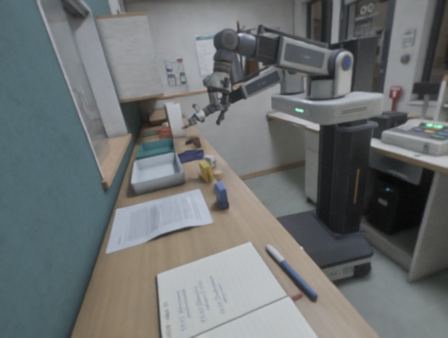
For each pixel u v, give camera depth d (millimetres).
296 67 836
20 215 328
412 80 2826
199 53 4495
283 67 845
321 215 1506
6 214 302
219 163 1002
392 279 1372
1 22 387
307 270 429
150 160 1047
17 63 406
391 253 1495
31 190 364
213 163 961
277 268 442
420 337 1081
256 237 531
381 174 1690
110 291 444
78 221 498
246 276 421
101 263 519
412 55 2764
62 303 377
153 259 509
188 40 4370
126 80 1284
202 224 602
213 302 382
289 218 1617
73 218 479
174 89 4606
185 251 519
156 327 367
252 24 4579
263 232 544
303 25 4615
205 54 4531
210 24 4377
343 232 1367
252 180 2841
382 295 1290
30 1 510
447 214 1191
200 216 631
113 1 2313
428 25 2611
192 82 4653
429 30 2637
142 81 1307
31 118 410
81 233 499
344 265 1319
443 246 1292
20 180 344
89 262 505
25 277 310
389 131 1325
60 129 512
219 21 4401
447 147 1094
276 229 548
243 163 2830
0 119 332
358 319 338
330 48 1069
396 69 2982
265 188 2610
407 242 1465
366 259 1333
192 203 688
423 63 2776
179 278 437
